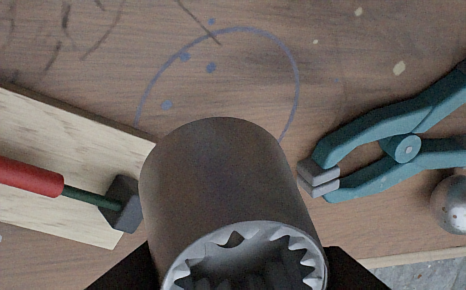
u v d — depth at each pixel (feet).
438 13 2.046
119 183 1.762
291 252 0.924
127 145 1.758
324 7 1.879
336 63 1.971
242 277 0.948
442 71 2.146
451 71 2.161
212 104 1.862
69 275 1.903
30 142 1.650
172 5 1.701
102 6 1.631
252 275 0.945
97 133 1.710
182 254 0.823
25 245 1.810
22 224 1.730
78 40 1.642
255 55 1.853
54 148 1.681
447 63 2.141
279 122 1.976
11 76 1.613
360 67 2.012
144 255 0.913
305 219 0.860
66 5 1.597
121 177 1.768
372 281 0.883
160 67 1.756
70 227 1.789
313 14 1.874
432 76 2.138
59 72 1.655
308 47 1.911
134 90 1.753
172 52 1.752
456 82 2.126
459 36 2.115
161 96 1.791
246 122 0.950
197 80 1.814
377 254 2.370
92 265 1.919
